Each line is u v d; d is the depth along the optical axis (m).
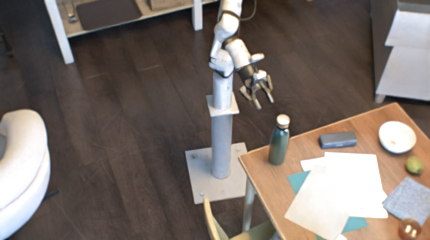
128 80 3.284
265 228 2.064
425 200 1.810
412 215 1.767
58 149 2.900
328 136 1.981
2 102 3.147
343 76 3.321
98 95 3.192
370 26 3.675
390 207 1.794
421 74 2.889
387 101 3.170
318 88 3.244
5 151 2.180
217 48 2.070
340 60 3.425
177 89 3.231
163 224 2.579
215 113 2.284
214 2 3.863
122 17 3.340
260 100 3.170
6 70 3.342
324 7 3.827
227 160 2.633
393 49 2.781
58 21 3.112
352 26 3.674
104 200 2.673
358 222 1.765
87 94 3.198
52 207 2.642
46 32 3.610
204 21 3.705
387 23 2.795
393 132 2.021
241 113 3.095
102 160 2.849
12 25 3.661
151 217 2.606
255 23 3.692
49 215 2.610
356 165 1.929
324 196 1.835
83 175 2.780
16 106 3.124
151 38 3.571
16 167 1.986
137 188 2.725
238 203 2.665
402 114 2.110
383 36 3.081
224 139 2.467
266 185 1.868
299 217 1.778
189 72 3.338
